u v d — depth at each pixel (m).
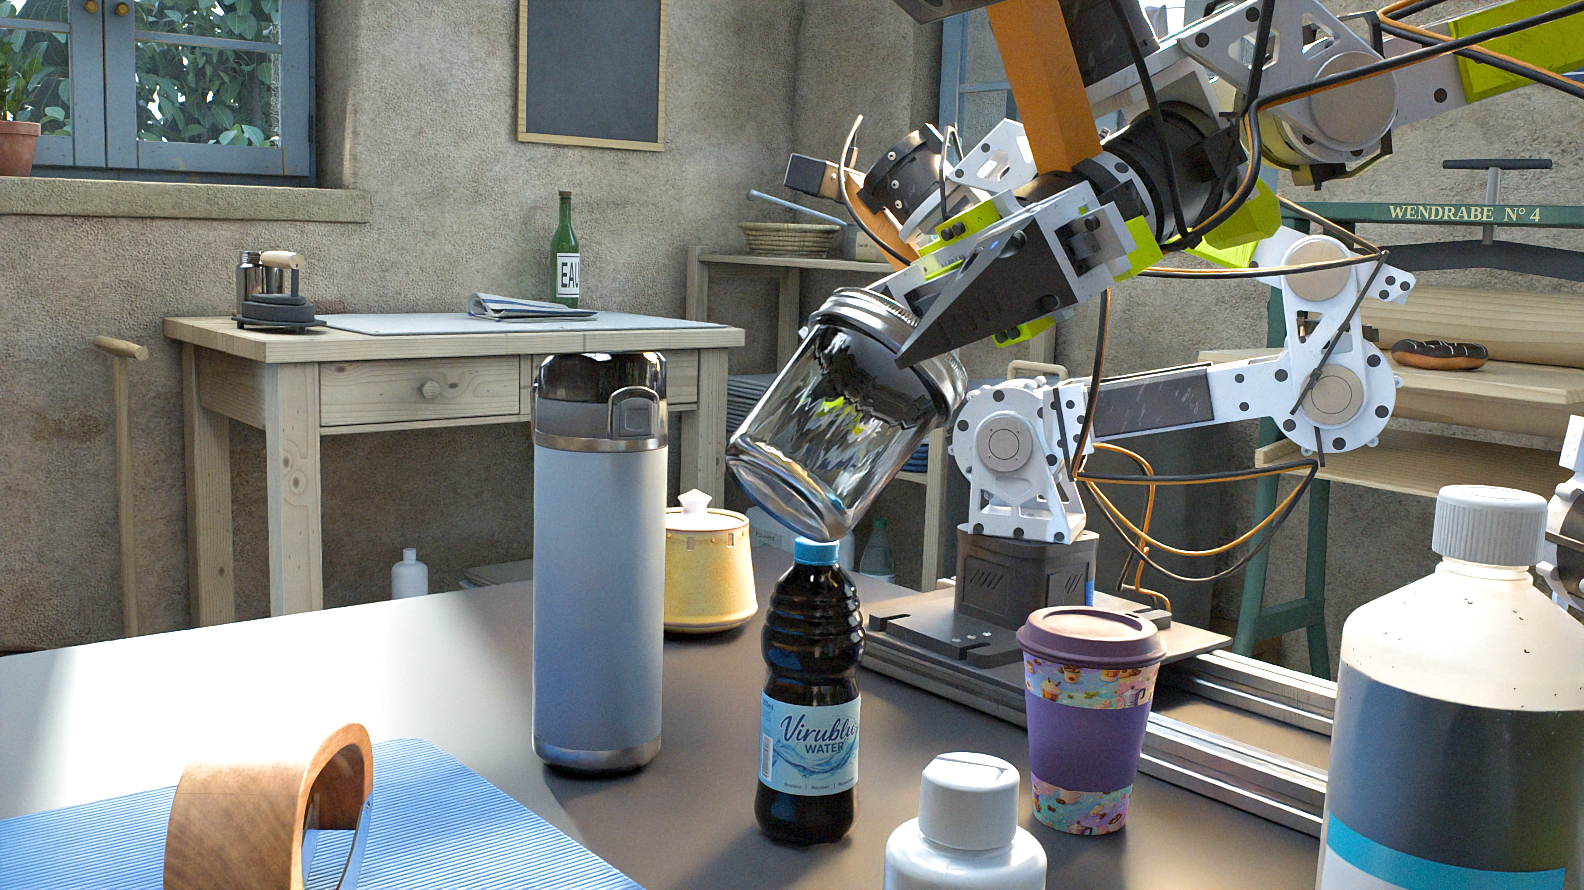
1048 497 1.007
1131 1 0.628
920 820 0.421
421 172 3.001
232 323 2.576
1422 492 1.877
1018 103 0.631
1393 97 0.623
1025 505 1.086
